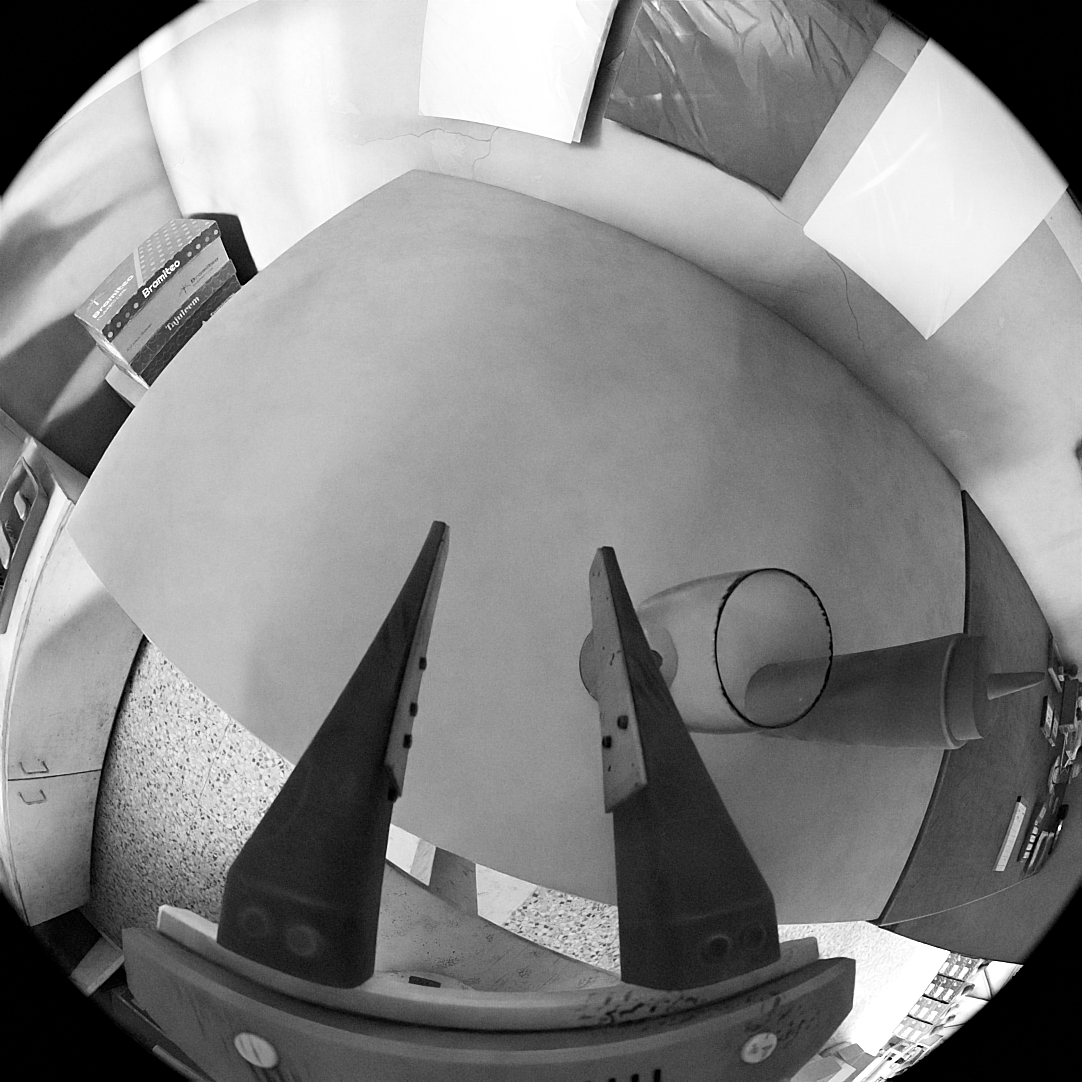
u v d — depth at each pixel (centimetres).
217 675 21.1
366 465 26.8
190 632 21.4
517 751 23.2
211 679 20.9
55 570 42.5
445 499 27.0
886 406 40.0
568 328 33.1
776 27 8.3
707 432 32.1
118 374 60.7
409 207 36.4
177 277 49.9
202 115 26.8
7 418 31.5
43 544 38.7
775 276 36.3
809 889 22.0
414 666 7.2
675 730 6.7
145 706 76.8
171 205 49.7
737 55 13.1
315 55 20.5
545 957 31.0
